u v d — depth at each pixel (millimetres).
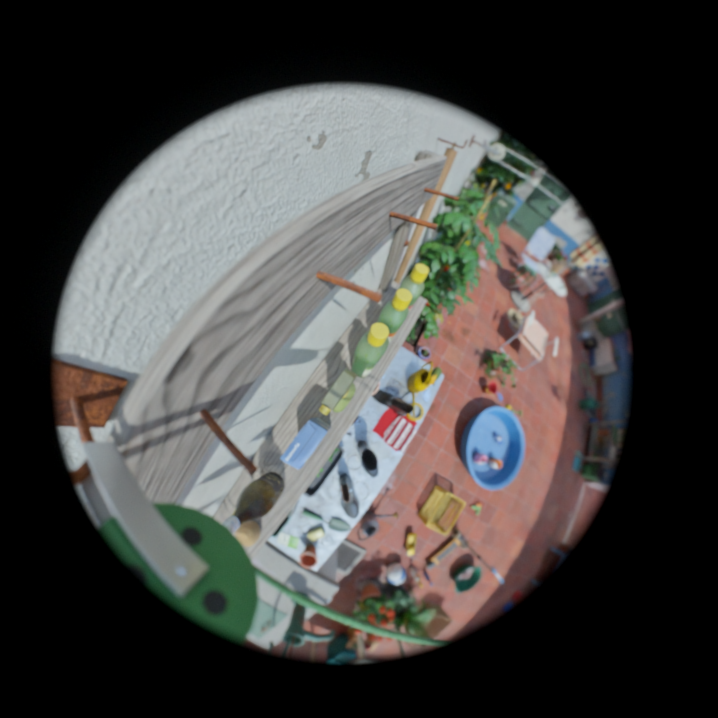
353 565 1271
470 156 535
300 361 406
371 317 602
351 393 370
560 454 1555
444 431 1691
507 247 2718
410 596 1133
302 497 814
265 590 692
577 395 1801
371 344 354
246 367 143
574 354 2022
